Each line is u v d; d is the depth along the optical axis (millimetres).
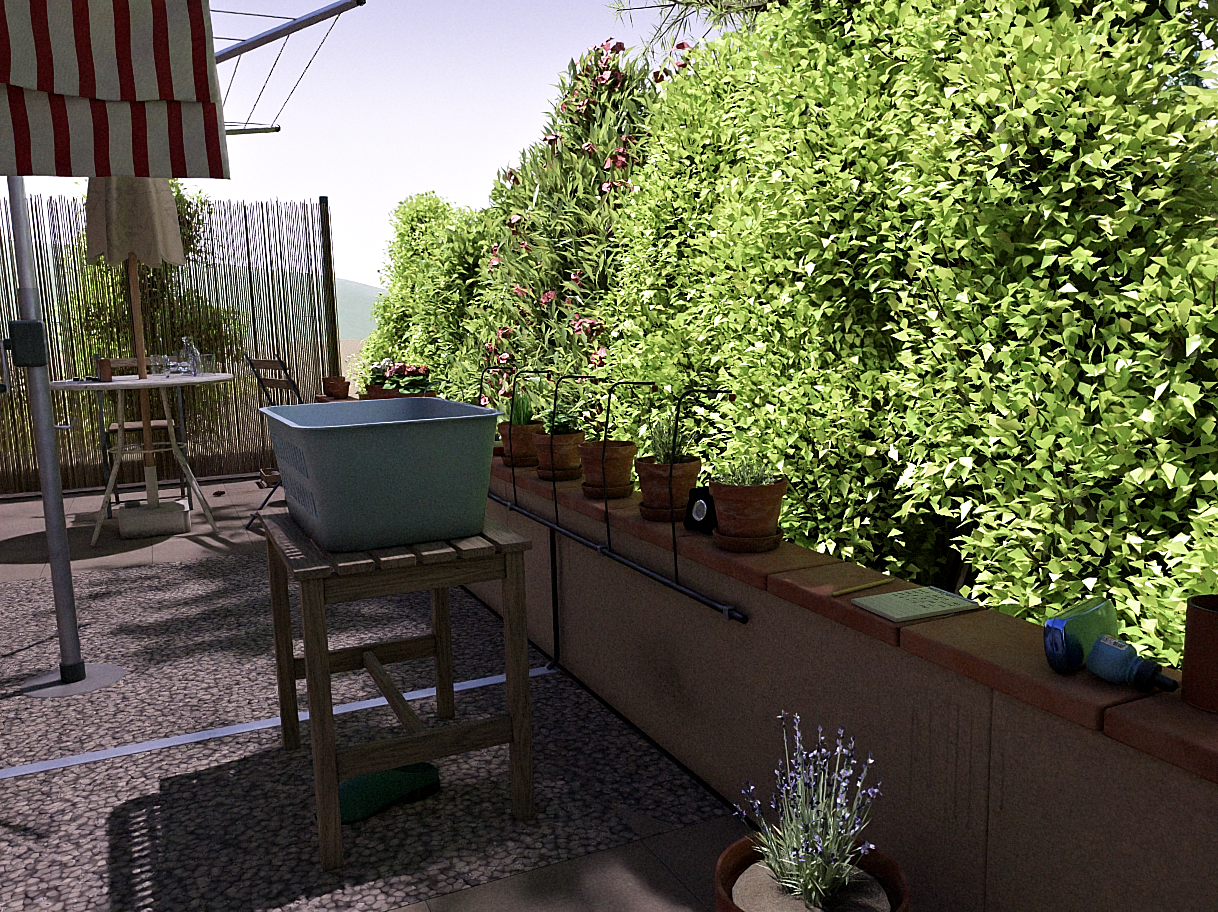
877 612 1436
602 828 1809
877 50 2286
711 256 2832
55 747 2227
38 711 2441
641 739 2185
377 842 1782
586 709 2360
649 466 2095
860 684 1494
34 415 2516
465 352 4593
